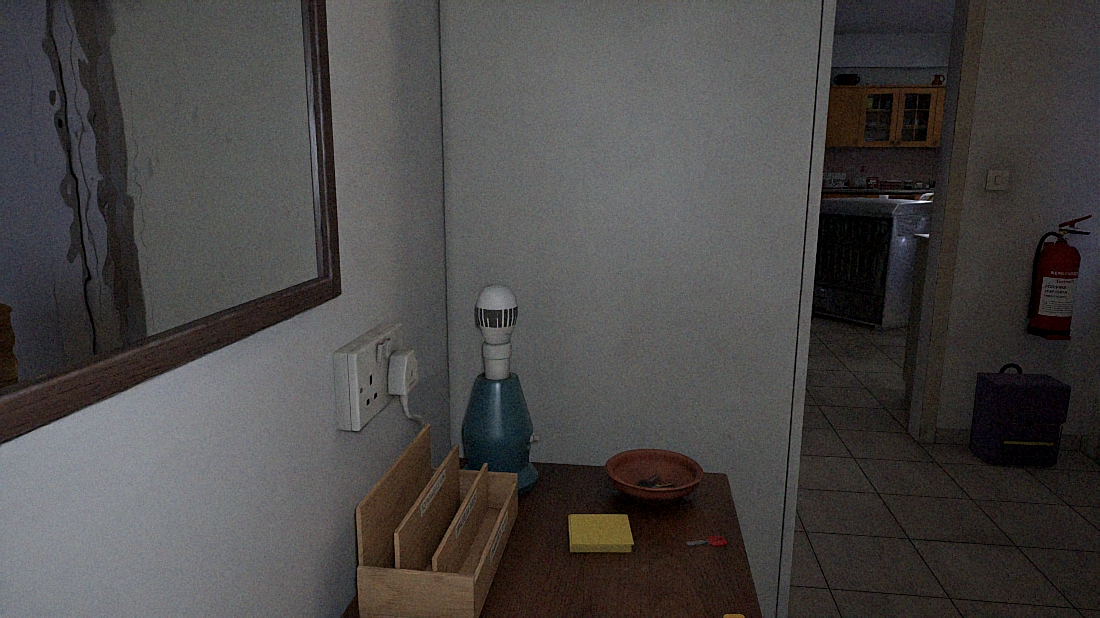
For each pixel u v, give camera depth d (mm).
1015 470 3015
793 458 1153
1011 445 3015
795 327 1109
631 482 1053
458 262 1159
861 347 4999
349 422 768
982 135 3024
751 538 1187
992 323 3169
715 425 1157
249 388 597
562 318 1155
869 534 2491
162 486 492
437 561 731
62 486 407
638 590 803
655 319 1135
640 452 1086
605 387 1169
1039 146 3003
